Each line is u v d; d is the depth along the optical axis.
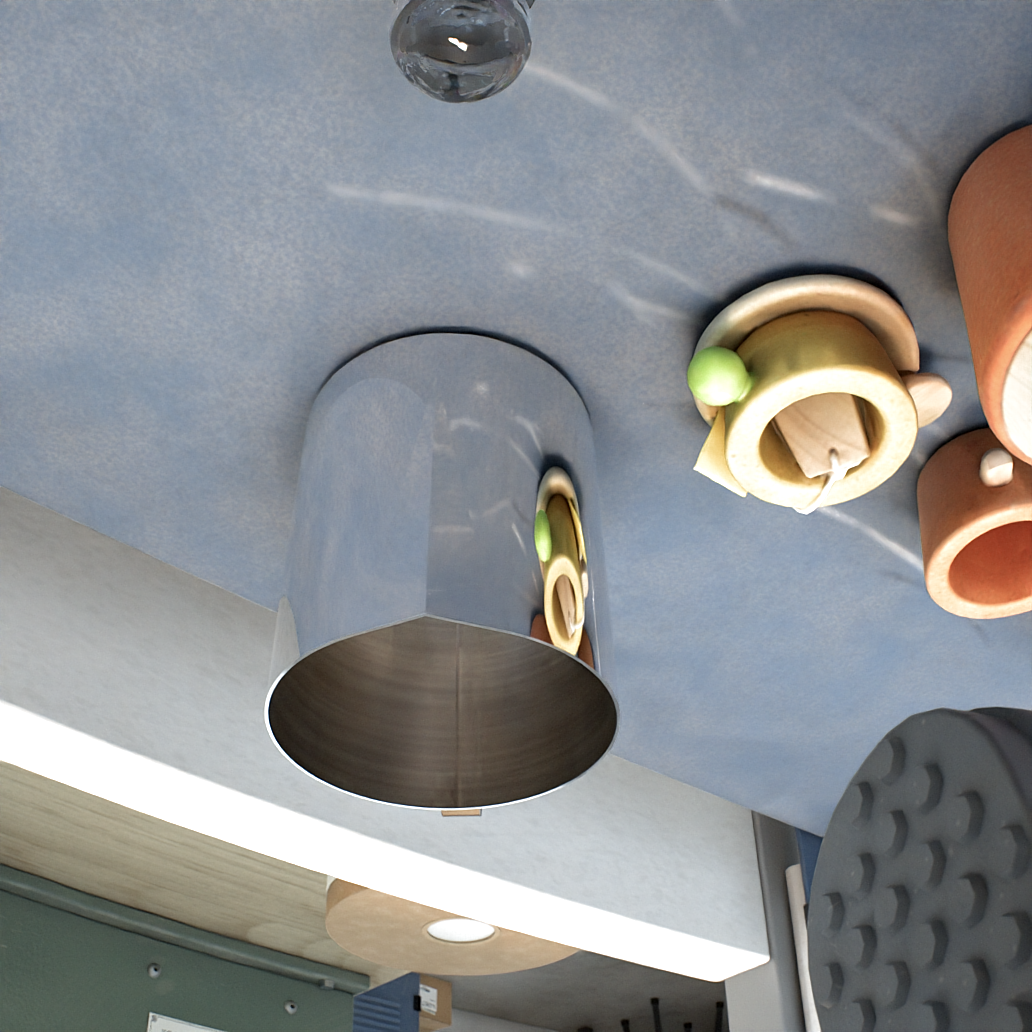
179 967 0.770
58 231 0.296
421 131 0.279
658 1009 3.567
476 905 0.479
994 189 0.265
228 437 0.356
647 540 0.396
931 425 0.357
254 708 0.431
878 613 0.431
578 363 0.337
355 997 2.899
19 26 0.250
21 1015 0.675
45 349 0.327
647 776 0.559
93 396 0.341
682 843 0.549
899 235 0.303
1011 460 0.329
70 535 0.415
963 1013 0.058
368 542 0.277
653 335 0.329
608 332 0.328
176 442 0.357
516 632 0.261
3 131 0.271
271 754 0.425
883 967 0.065
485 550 0.273
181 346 0.328
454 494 0.282
